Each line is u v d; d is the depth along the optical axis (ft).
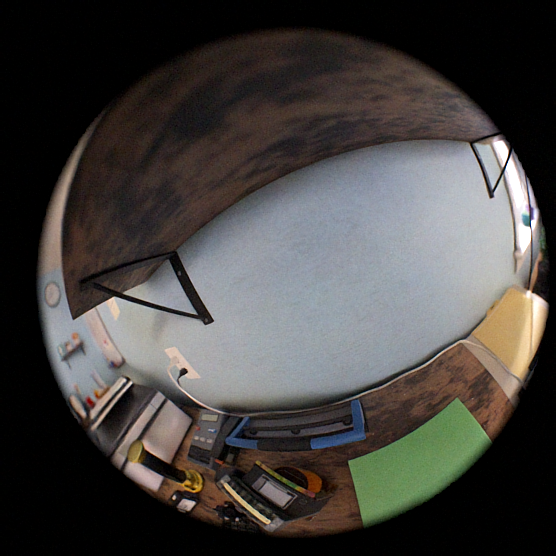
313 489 0.272
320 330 0.838
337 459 0.499
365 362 0.892
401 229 0.637
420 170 0.514
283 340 0.879
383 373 0.920
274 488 0.261
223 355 0.977
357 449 0.516
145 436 0.460
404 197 0.584
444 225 0.585
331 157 0.570
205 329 0.921
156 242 0.498
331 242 0.696
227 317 0.869
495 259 0.542
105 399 0.515
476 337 0.622
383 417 0.645
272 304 0.815
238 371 1.015
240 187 0.529
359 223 0.656
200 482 0.320
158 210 0.327
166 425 0.756
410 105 0.165
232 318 0.867
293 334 0.860
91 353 1.919
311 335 0.852
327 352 0.882
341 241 0.690
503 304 0.515
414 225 0.619
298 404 1.095
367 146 0.509
